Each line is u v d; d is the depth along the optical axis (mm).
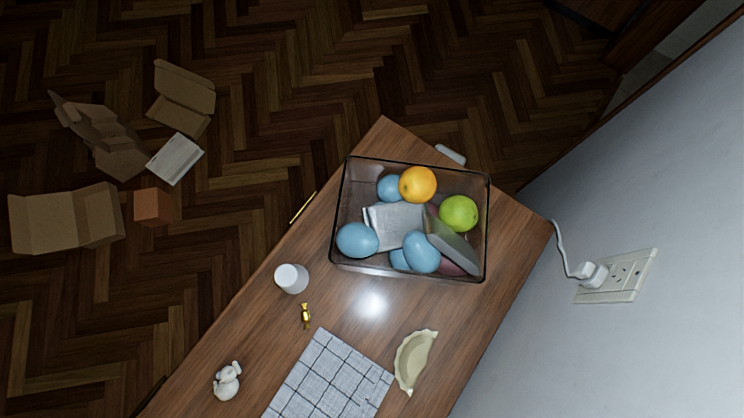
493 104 1624
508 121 1601
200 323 1323
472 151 1554
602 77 1681
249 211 1451
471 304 670
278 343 642
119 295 1345
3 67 1615
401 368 617
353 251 559
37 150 1504
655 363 317
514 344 606
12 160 1488
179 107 1578
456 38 1725
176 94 1528
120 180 1450
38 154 1499
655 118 663
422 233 574
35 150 1504
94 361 1277
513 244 705
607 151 792
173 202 1454
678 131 550
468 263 559
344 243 562
